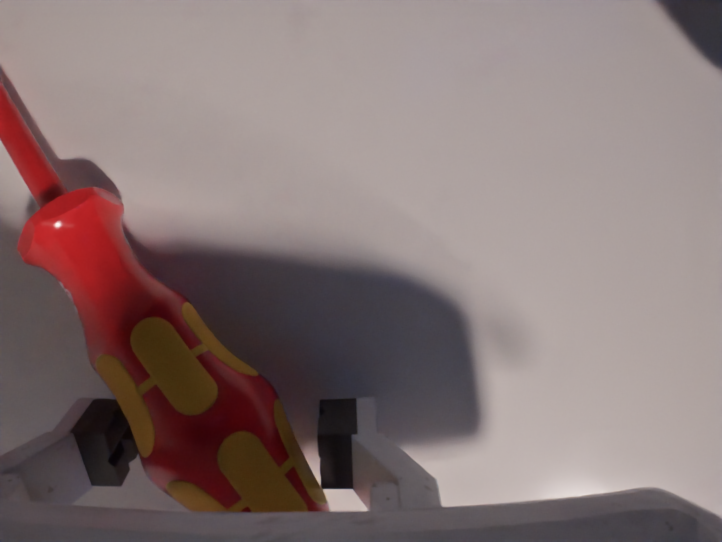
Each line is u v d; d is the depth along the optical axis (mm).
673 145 149
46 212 115
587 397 144
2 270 145
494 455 143
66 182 147
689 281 146
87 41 150
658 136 149
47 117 148
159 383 110
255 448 110
